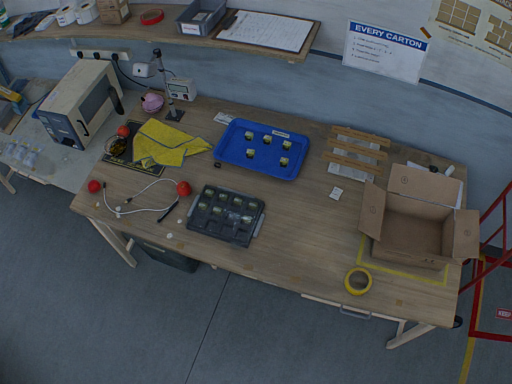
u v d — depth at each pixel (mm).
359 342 1912
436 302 1236
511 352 1737
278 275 1329
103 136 1783
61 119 1522
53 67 2029
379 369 1815
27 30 1443
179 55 1658
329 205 1477
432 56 1202
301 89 1607
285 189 1522
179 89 1523
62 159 1717
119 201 1513
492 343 1801
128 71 1867
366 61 1342
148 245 1916
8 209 2435
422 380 1746
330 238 1401
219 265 1357
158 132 1702
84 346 1899
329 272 1328
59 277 2143
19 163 1722
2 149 1793
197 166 1596
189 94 1534
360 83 1458
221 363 1876
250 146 1642
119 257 2227
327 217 1449
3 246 2256
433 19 1064
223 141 1633
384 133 1648
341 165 1561
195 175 1571
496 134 1356
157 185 1550
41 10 1577
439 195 1302
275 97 1705
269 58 1514
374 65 1343
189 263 2017
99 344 1914
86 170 1671
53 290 2090
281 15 1286
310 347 1914
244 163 1594
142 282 2138
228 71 1657
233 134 1682
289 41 1180
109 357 1873
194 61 1665
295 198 1498
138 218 1467
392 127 1597
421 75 1298
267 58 1517
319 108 1668
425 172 1304
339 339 1930
